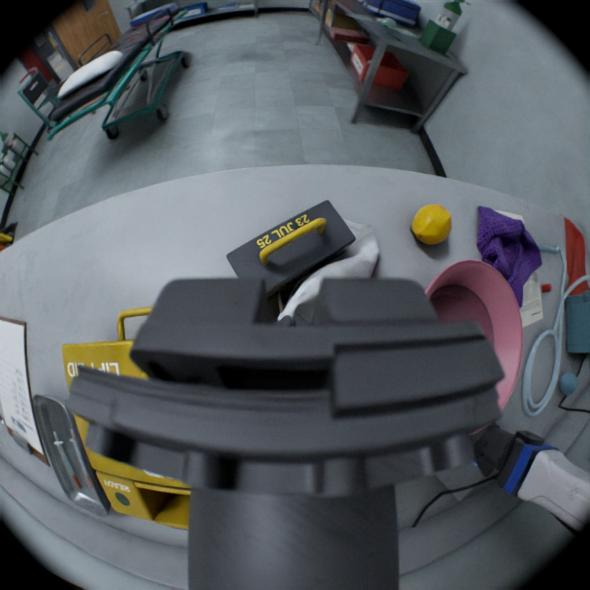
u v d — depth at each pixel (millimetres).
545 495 71
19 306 235
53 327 243
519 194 725
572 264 343
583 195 340
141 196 280
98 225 270
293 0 1540
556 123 323
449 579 91
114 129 1175
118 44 578
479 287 249
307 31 1636
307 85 1423
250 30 1586
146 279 267
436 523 223
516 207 339
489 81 564
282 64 1460
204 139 1284
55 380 231
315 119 1364
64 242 261
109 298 259
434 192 316
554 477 76
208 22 1637
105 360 170
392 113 1445
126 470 155
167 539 209
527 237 286
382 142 1379
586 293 298
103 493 198
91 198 1178
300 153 1311
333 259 263
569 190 411
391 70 1039
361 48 1097
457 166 1140
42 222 1117
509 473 148
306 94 1402
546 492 73
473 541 145
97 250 265
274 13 1745
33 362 227
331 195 299
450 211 314
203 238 279
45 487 176
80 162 1206
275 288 215
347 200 299
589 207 326
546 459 103
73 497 175
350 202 299
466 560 112
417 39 650
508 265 309
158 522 148
